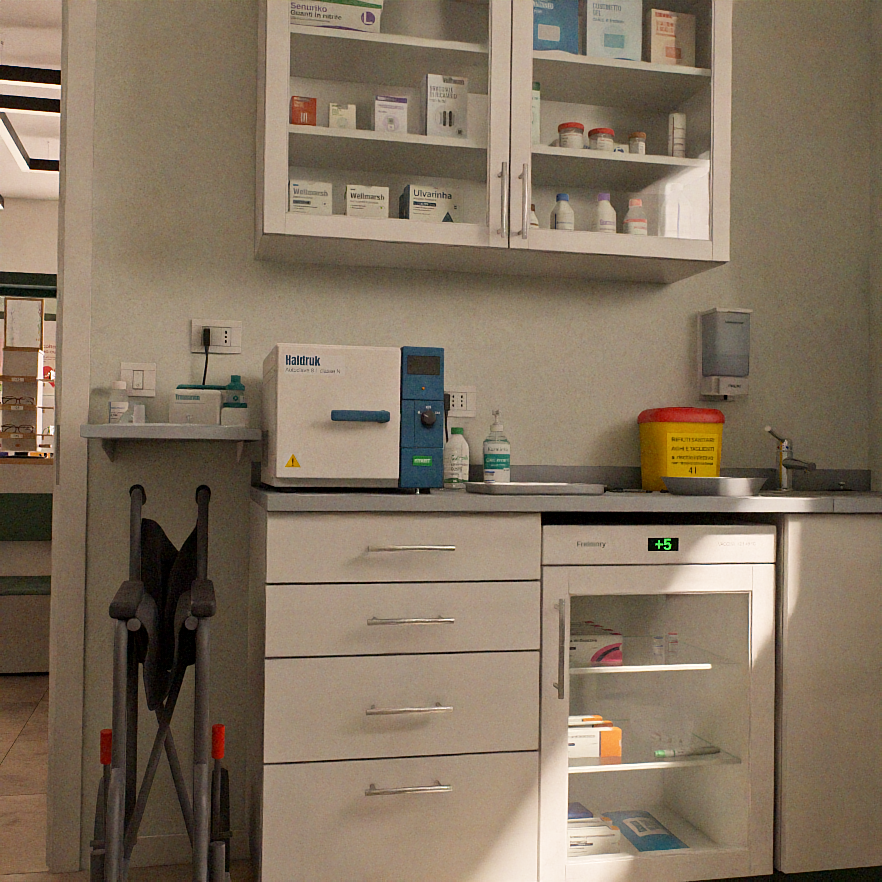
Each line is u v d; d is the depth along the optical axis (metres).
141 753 2.506
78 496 2.470
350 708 2.036
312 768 2.018
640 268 2.613
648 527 2.209
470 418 2.700
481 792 2.094
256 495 2.316
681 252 2.489
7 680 4.527
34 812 2.865
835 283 2.946
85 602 2.481
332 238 2.315
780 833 2.266
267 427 2.303
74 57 2.479
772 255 2.902
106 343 2.498
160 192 2.530
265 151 2.268
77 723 2.464
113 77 2.508
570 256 2.472
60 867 2.452
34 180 7.847
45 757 3.385
